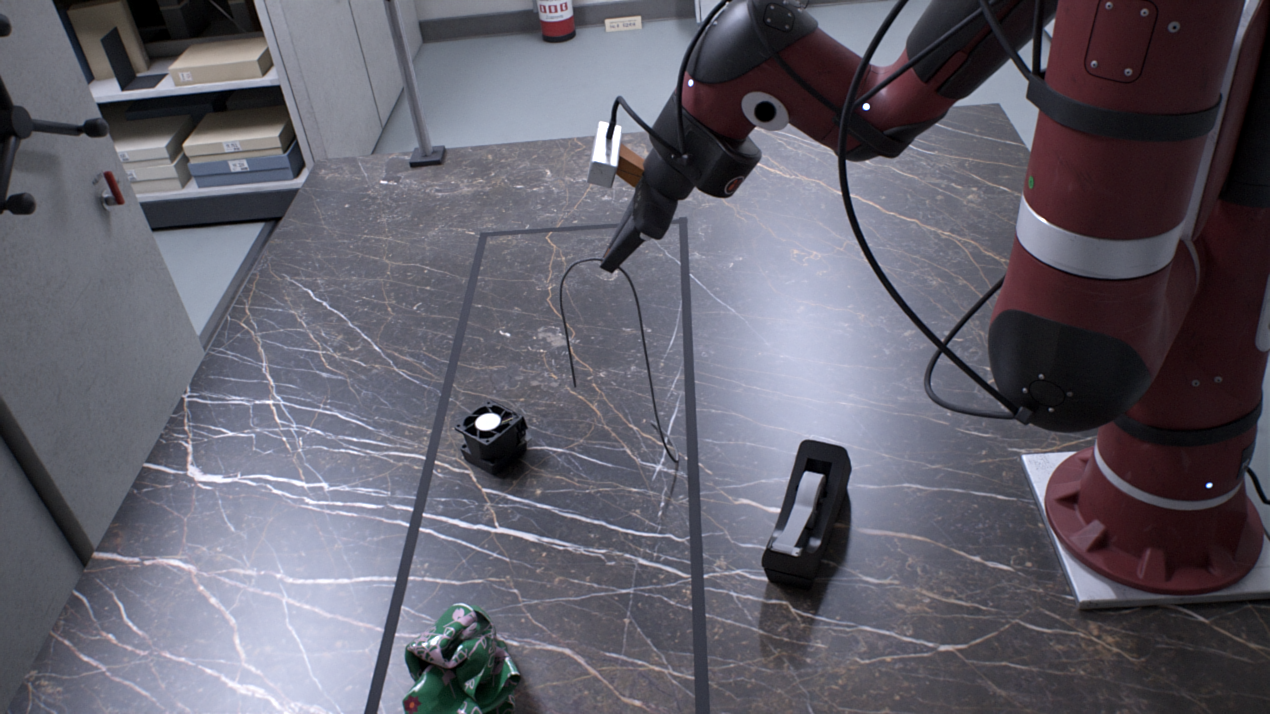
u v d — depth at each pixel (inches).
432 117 158.65
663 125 38.21
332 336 59.09
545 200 69.39
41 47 73.36
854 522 43.90
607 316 57.88
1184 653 37.18
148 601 44.35
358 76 144.84
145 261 85.73
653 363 54.06
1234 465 36.68
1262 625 37.73
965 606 39.87
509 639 40.87
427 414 52.60
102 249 79.56
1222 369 34.82
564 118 153.31
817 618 40.16
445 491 47.97
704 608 41.10
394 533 46.15
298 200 73.19
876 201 64.90
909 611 39.97
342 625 42.26
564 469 48.34
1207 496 37.30
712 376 52.70
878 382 51.00
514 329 57.79
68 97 76.30
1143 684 36.37
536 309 59.15
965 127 71.70
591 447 49.37
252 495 49.08
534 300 59.91
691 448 48.59
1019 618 39.17
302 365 57.13
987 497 44.24
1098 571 39.70
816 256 60.58
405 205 70.89
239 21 136.94
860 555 42.44
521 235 66.00
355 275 64.19
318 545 46.02
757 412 50.15
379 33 156.12
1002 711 36.15
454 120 156.88
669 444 48.98
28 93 71.59
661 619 40.90
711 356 54.03
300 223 70.40
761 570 42.35
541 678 39.26
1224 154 28.16
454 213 69.25
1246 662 36.60
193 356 92.81
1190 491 37.18
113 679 41.18
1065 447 46.12
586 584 42.71
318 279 64.27
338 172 76.13
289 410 54.03
